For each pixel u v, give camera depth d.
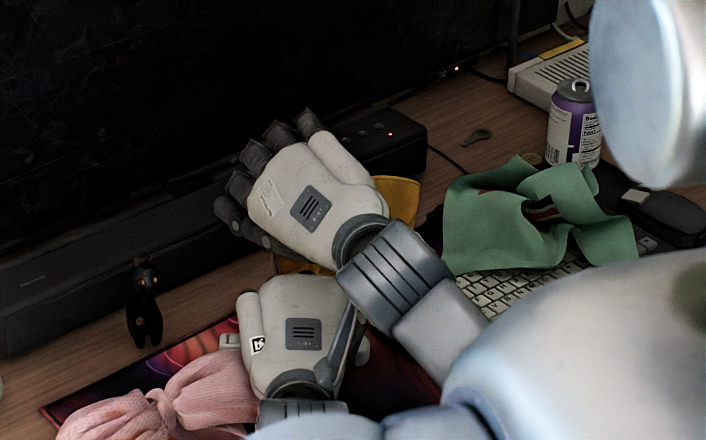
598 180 2.254
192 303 2.019
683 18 0.872
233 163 2.235
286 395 1.724
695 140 0.881
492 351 1.007
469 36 2.369
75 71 1.942
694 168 0.897
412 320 1.593
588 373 0.948
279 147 1.791
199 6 2.019
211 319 1.997
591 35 0.961
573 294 1.005
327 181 1.732
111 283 1.964
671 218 2.137
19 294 1.911
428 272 1.597
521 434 0.965
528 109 2.396
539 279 2.034
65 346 1.948
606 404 0.928
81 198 2.037
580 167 2.227
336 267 1.691
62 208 2.024
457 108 2.391
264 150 1.831
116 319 1.990
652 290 0.996
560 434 0.934
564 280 1.030
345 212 1.701
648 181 0.922
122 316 1.995
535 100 2.391
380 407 1.881
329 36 2.187
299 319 1.772
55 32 1.897
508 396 0.980
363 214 1.685
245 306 1.794
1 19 1.842
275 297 1.791
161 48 2.010
